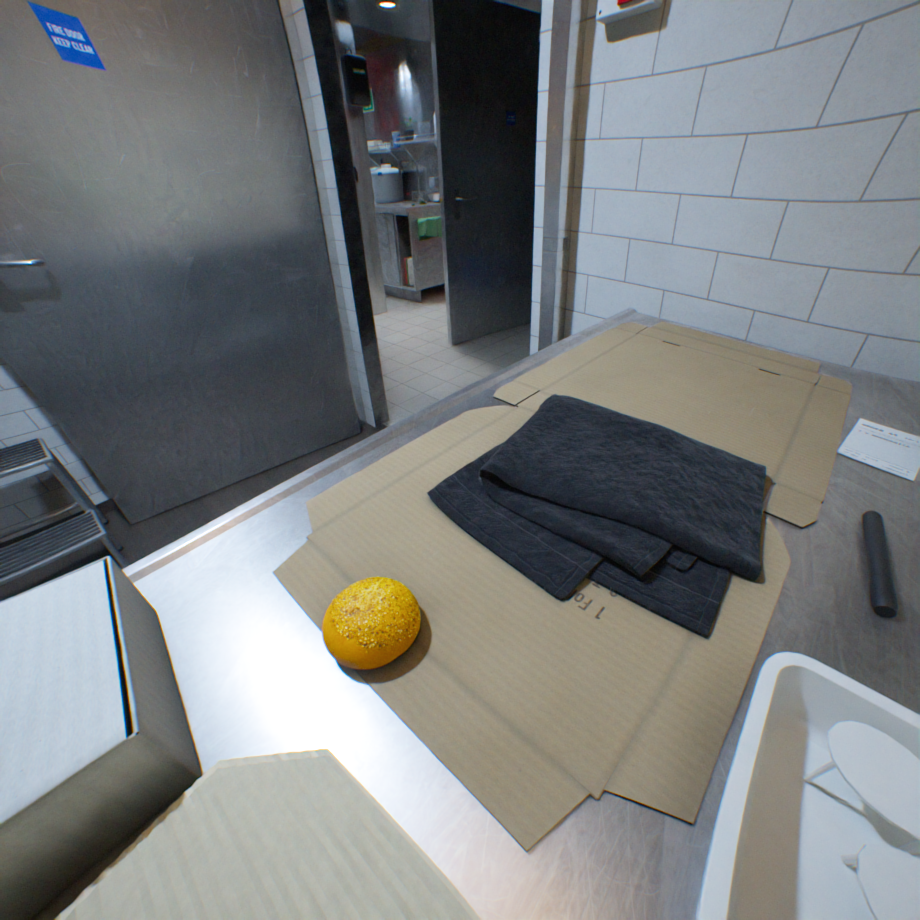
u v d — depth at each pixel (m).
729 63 0.702
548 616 0.331
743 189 0.766
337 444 2.164
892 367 0.733
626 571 0.360
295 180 1.505
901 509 0.417
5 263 1.125
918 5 0.579
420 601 0.345
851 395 0.630
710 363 0.722
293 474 1.967
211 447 1.769
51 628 0.242
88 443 1.463
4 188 1.115
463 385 2.668
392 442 0.541
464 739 0.256
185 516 1.733
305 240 1.632
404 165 4.187
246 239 1.498
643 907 0.194
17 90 1.073
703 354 0.755
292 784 0.209
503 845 0.213
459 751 0.250
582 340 0.816
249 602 0.345
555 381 0.666
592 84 0.855
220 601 0.345
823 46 0.633
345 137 1.555
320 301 1.791
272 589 0.357
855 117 0.638
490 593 0.351
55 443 1.523
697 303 0.928
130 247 1.298
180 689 0.282
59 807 0.185
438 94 2.269
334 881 0.179
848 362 0.775
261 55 1.286
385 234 3.966
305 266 1.681
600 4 0.759
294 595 0.349
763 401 0.609
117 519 1.718
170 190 1.296
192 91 1.230
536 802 0.226
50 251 1.200
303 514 0.436
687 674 0.285
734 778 0.195
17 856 0.184
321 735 0.260
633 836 0.214
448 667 0.298
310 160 1.503
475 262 2.982
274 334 1.731
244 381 1.739
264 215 1.497
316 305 1.788
